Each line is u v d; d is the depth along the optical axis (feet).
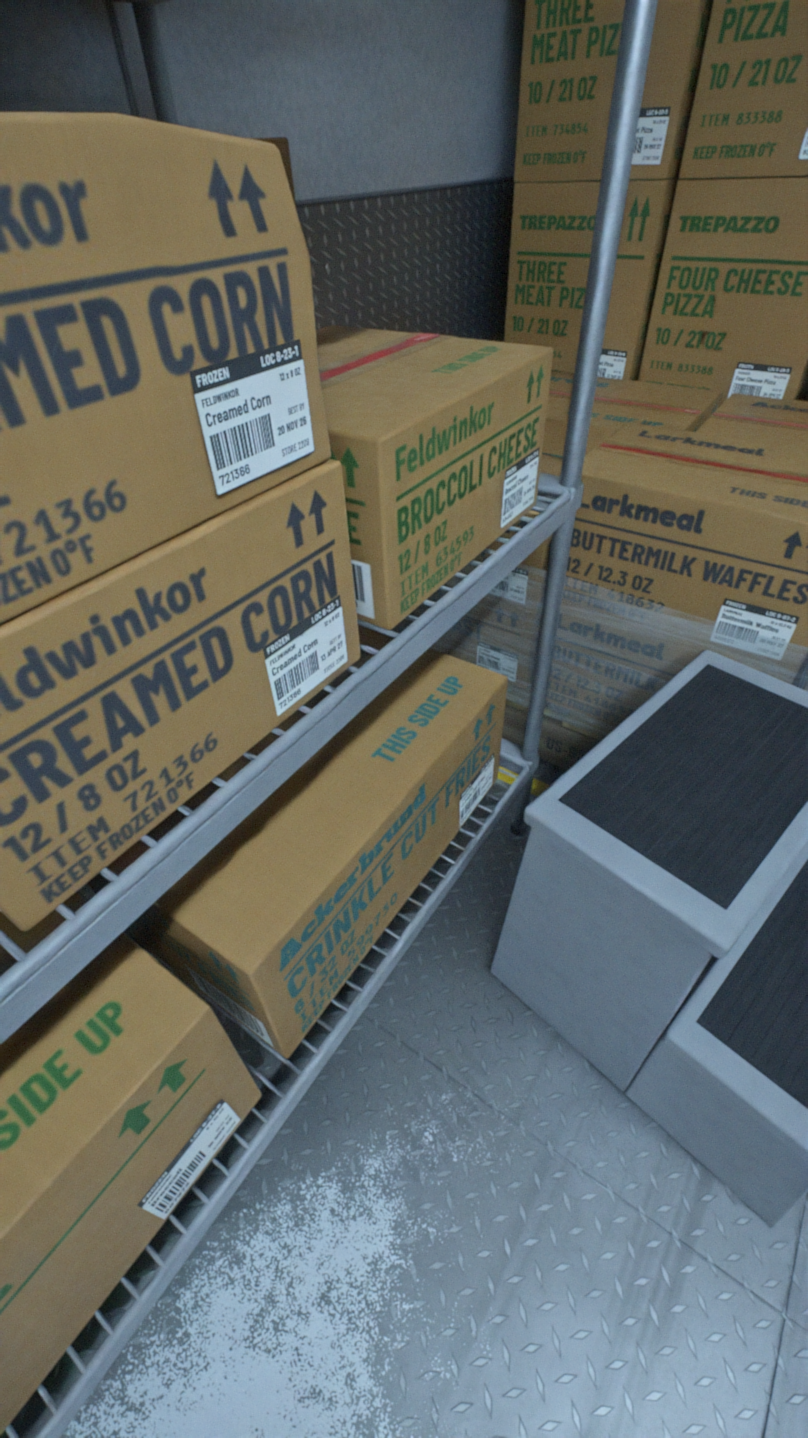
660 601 3.192
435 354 1.889
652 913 1.996
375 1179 2.572
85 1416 2.114
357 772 2.421
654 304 4.194
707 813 2.157
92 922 1.116
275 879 2.076
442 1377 2.150
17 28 2.090
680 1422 2.055
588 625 3.520
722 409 3.914
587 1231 2.424
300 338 1.085
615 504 3.038
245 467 1.079
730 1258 2.350
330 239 3.472
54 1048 1.641
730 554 2.862
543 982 2.805
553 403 4.132
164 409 0.927
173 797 1.227
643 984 2.231
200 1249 2.427
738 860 2.013
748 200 3.641
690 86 3.574
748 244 3.752
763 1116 2.068
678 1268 2.335
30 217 0.706
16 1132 1.501
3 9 2.045
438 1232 2.439
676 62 3.475
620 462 3.145
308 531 1.259
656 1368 2.147
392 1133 2.690
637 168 3.829
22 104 2.172
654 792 2.235
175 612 1.061
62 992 1.751
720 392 4.177
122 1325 1.800
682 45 3.425
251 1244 2.432
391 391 1.616
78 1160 1.477
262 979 1.914
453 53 3.719
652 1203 2.480
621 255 4.126
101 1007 1.716
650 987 2.208
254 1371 2.177
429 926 3.400
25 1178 1.432
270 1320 2.271
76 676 0.953
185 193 0.842
